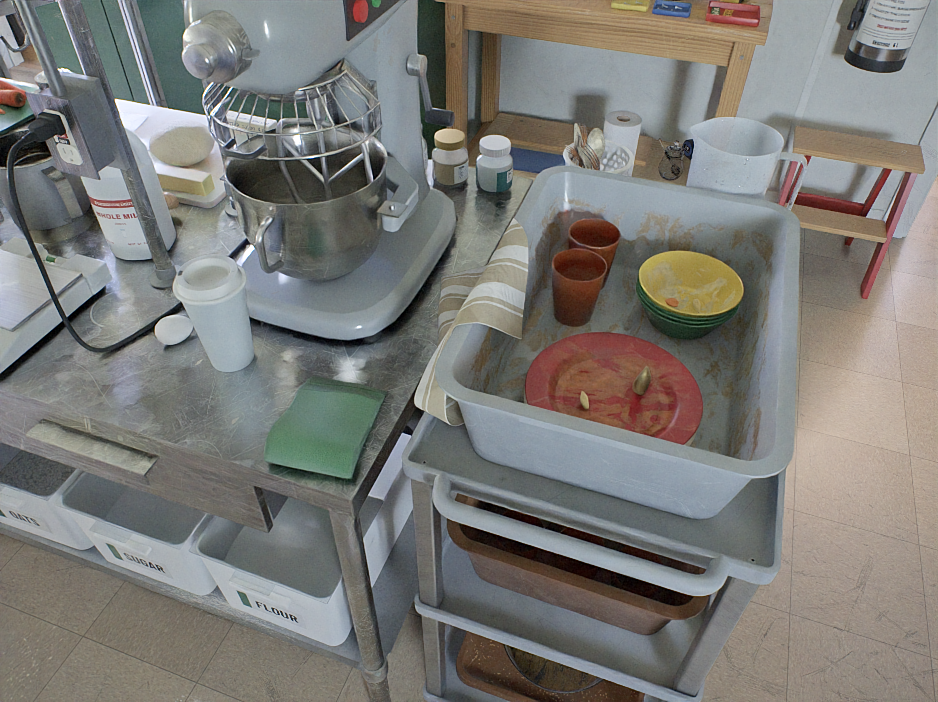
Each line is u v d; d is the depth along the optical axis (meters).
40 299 1.073
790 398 0.795
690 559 0.813
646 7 2.151
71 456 1.009
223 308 0.950
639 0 2.218
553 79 2.889
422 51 2.471
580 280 1.177
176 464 0.991
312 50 0.827
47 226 1.235
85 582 1.749
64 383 1.020
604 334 1.025
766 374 0.869
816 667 1.618
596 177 1.130
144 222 1.105
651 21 2.134
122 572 1.497
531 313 1.115
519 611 1.154
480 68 2.963
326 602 1.247
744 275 1.133
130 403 0.994
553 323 1.100
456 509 0.828
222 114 1.208
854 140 2.431
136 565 1.451
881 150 2.384
